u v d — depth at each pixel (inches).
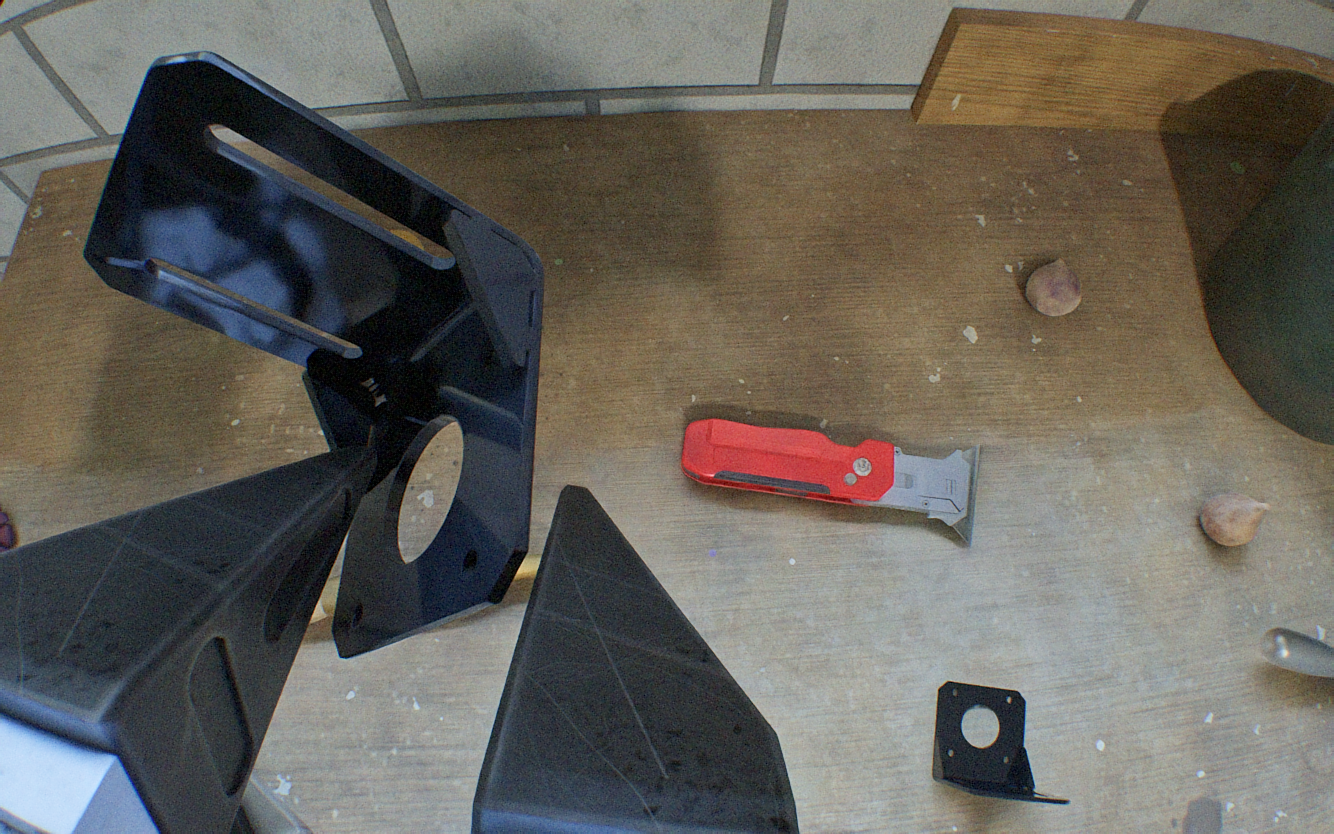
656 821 2.00
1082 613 14.50
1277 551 15.05
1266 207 15.17
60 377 15.93
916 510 14.90
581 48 17.15
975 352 16.73
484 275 3.46
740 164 18.63
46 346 16.24
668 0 15.98
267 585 2.84
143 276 3.72
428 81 17.70
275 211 3.42
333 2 15.11
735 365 16.45
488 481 3.31
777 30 16.98
